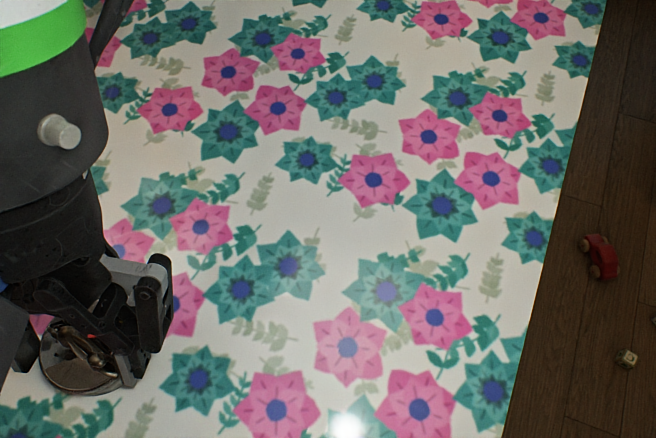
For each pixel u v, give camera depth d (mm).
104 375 324
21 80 169
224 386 343
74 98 192
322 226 392
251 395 340
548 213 394
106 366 327
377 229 390
